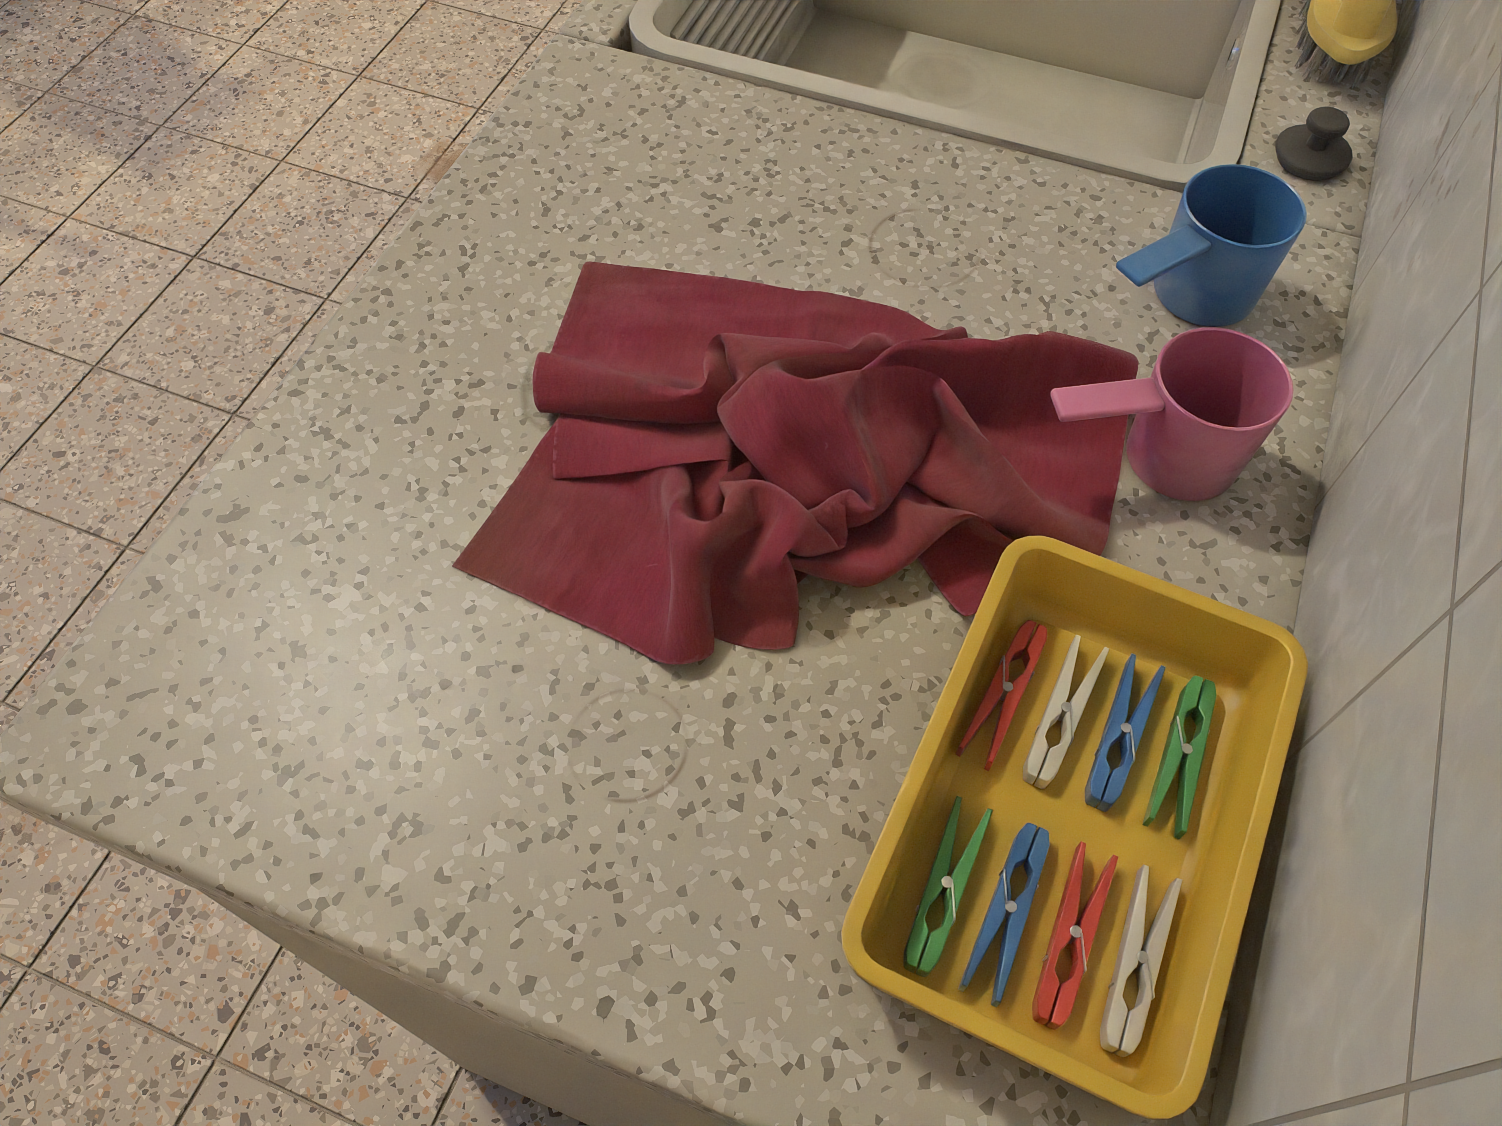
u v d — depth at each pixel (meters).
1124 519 0.561
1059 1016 0.428
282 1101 1.209
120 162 1.971
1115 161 0.690
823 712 0.507
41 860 1.342
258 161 1.973
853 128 0.711
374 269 0.648
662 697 0.511
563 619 0.531
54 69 2.102
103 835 0.479
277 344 1.757
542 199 0.678
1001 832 0.475
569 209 0.673
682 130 0.710
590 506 0.562
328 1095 1.212
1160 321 0.628
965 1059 0.433
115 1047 1.236
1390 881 0.341
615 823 0.481
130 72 2.098
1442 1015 0.286
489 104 2.053
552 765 0.494
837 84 0.727
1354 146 0.703
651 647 0.522
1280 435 0.587
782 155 0.698
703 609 0.508
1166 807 0.481
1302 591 0.535
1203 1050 0.393
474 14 2.191
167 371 1.729
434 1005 0.661
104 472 1.632
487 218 0.669
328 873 0.470
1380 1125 0.298
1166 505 0.565
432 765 0.494
